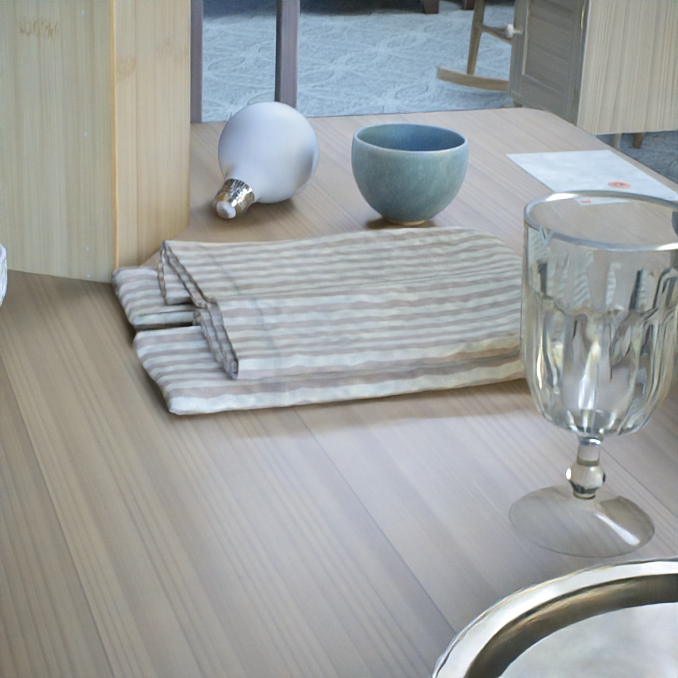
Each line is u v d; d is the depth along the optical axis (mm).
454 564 750
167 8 1095
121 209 1065
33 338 985
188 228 1195
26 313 1024
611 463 855
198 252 1076
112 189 1054
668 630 696
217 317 960
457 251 1094
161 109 1110
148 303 1016
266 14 5824
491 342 944
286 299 978
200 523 777
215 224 1206
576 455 863
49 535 760
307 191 1294
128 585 721
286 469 834
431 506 802
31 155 1062
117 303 1046
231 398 892
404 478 830
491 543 770
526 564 752
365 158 1189
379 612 708
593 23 3661
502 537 776
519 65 4017
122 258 1079
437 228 1123
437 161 1177
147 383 929
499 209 1269
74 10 1016
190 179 1313
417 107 4611
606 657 675
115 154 1044
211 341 947
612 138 4224
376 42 5437
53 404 897
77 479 815
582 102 3729
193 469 830
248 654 674
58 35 1025
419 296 1000
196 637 684
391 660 674
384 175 1182
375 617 704
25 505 787
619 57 3716
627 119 3786
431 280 1023
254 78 4871
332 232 1199
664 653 679
